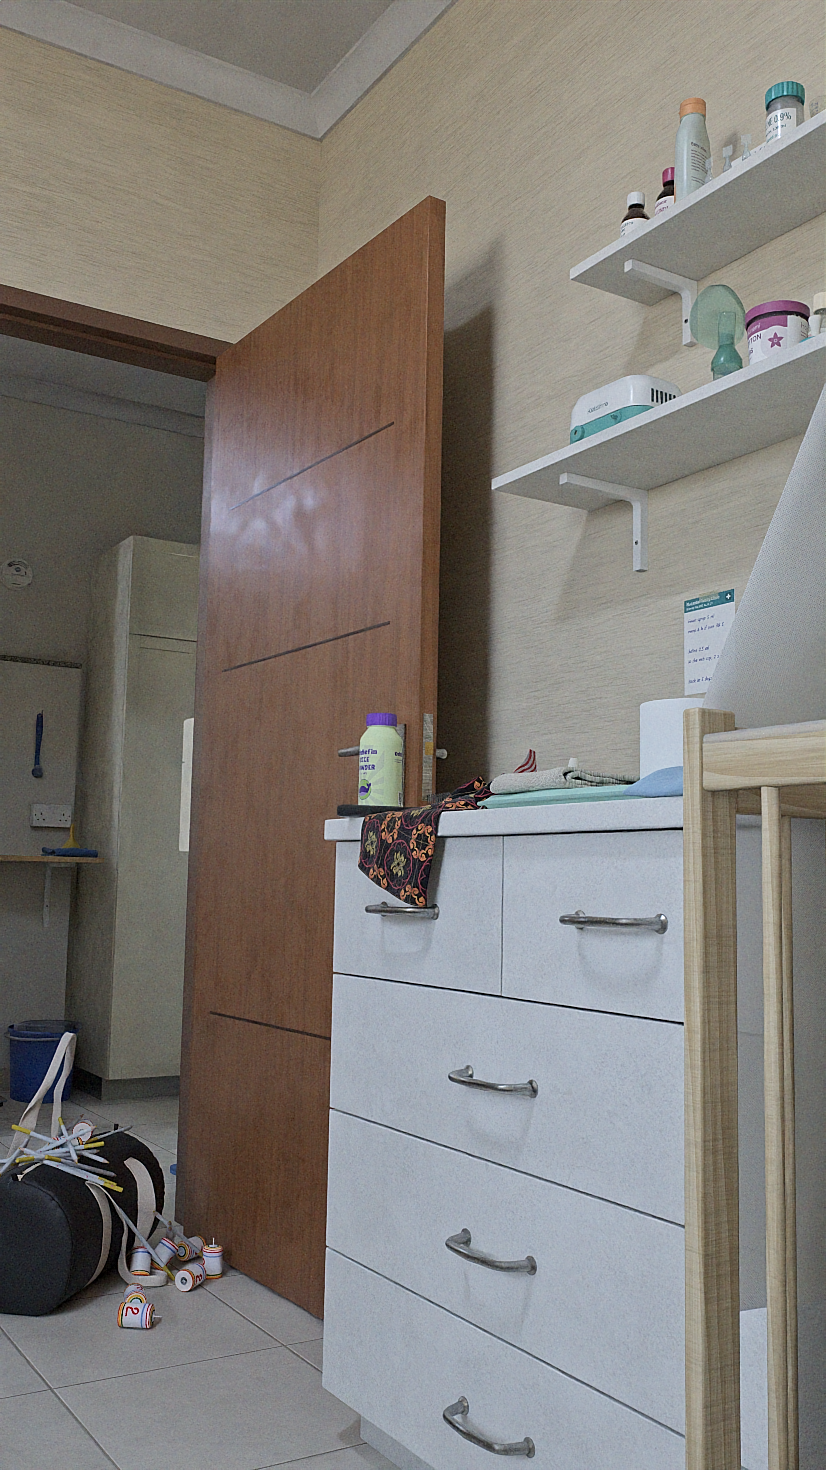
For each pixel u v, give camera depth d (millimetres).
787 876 1047
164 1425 1860
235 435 2904
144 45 2956
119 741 4683
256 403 2825
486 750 2419
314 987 2415
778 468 1845
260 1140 2547
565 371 2296
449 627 2561
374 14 2865
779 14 1911
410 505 2265
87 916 4848
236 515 2867
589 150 2284
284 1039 2497
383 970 1748
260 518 2763
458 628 2533
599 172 2255
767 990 930
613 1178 1325
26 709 4892
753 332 1650
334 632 2456
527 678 2325
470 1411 1505
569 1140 1389
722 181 1744
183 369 3113
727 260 1950
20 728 4874
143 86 2998
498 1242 1483
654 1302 1261
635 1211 1298
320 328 2600
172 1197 3194
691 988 990
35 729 4904
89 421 5178
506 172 2508
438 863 1651
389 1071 1715
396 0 2812
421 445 2250
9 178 2811
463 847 1605
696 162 1852
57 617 5042
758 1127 1048
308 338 2641
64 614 5058
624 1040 1326
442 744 2551
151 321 2959
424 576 2220
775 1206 911
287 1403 1948
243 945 2674
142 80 2998
